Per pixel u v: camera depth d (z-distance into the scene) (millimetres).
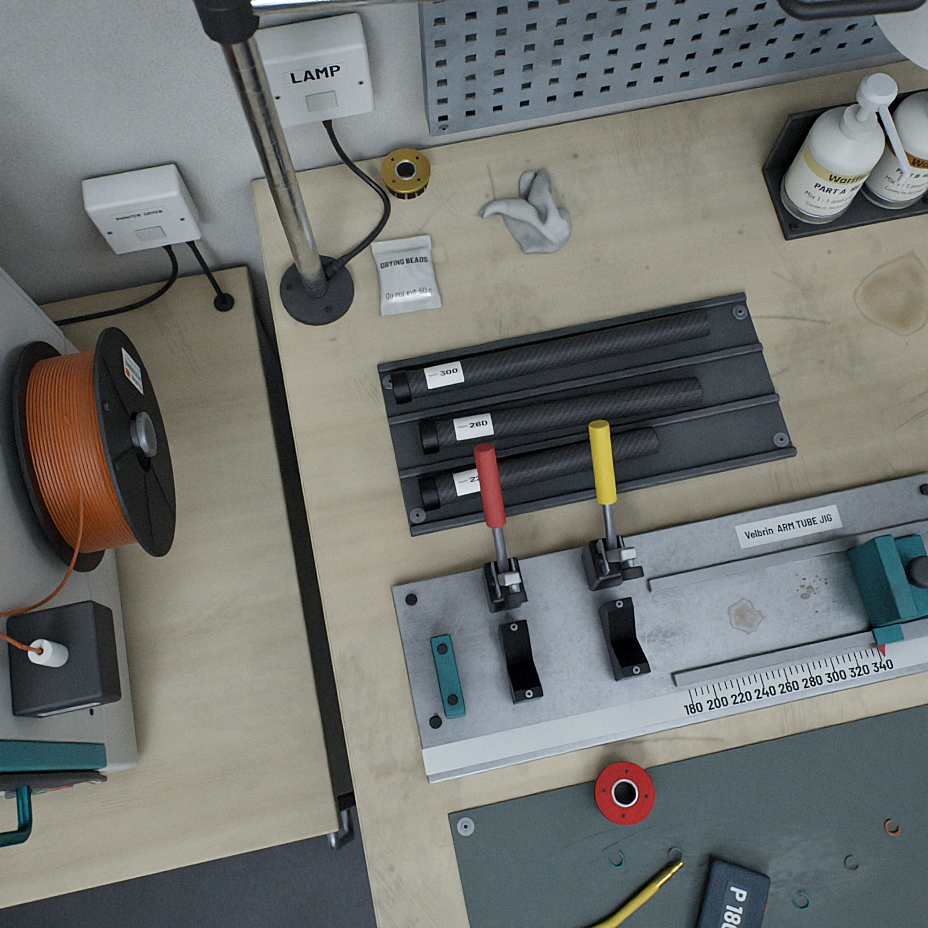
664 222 960
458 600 838
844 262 948
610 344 893
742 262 948
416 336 924
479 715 810
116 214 917
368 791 806
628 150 984
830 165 865
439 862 790
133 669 980
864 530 857
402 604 836
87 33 757
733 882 767
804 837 795
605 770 788
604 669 821
